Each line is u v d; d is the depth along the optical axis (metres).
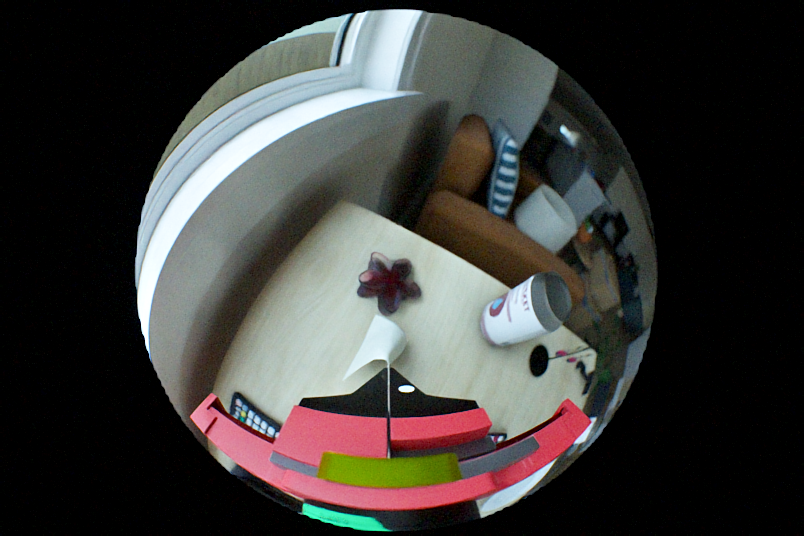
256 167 0.132
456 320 0.240
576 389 0.201
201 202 0.086
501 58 0.471
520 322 0.162
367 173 0.472
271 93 0.140
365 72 0.253
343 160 0.339
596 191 1.394
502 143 0.472
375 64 0.226
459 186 0.585
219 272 0.179
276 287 0.217
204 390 0.144
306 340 0.198
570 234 0.611
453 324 0.237
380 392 0.079
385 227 0.287
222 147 0.128
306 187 0.288
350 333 0.212
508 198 0.620
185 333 0.108
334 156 0.283
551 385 0.207
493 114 1.091
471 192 0.616
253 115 0.144
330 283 0.234
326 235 0.264
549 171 2.604
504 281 0.690
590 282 0.869
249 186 0.160
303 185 0.277
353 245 0.264
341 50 0.151
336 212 0.286
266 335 0.188
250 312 0.195
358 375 0.191
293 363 0.182
